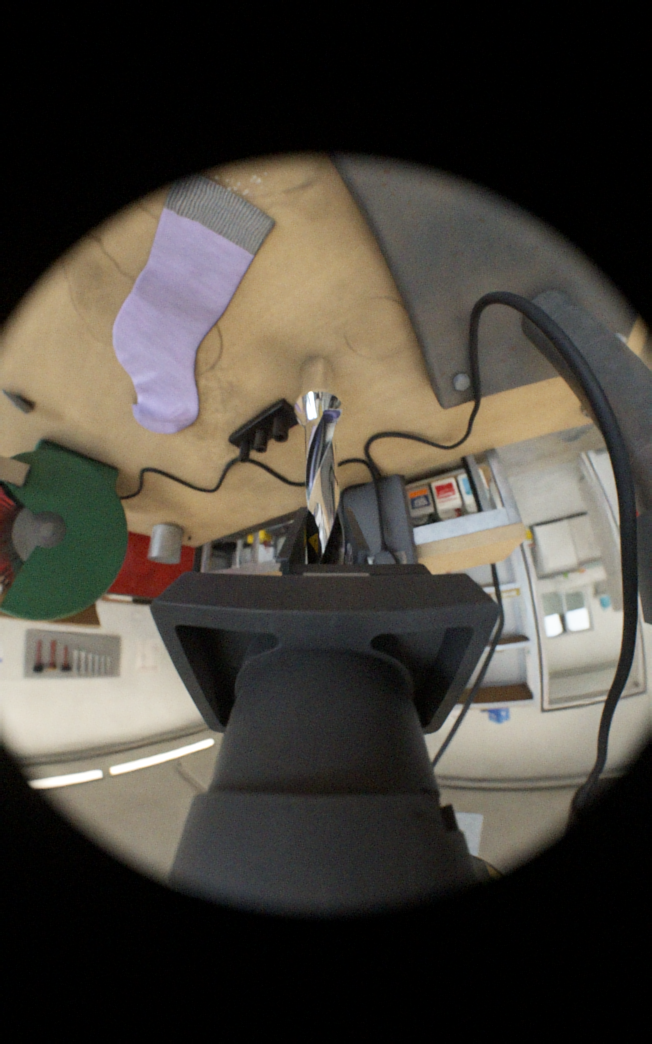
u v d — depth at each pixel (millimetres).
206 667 72
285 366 199
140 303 111
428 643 75
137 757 1504
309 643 57
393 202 58
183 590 60
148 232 67
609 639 2278
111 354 145
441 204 54
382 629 55
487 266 82
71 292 80
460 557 393
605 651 2268
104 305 102
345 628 55
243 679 62
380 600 58
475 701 1234
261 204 69
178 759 1663
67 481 178
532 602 1478
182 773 1453
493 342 135
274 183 58
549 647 2883
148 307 117
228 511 510
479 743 1306
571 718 984
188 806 1065
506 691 1243
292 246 98
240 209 69
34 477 146
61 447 228
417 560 369
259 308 142
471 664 61
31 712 993
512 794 938
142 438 262
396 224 69
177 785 1276
